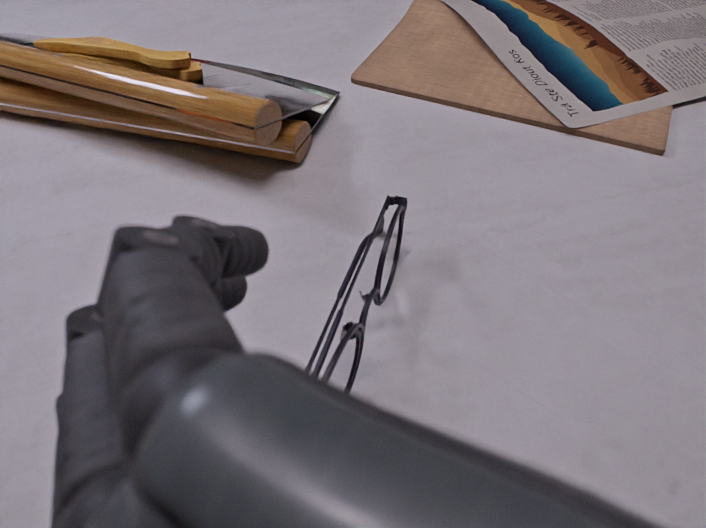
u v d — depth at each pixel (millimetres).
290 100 299
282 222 265
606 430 184
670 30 355
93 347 78
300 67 368
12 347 224
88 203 284
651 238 243
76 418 63
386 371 205
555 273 232
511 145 295
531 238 247
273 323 224
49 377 213
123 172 300
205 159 304
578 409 190
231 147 295
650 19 371
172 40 409
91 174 301
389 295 230
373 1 434
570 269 233
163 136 307
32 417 201
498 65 346
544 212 258
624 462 177
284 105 288
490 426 188
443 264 240
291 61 375
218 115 254
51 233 270
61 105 318
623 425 185
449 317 220
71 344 80
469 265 239
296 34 402
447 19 389
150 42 409
